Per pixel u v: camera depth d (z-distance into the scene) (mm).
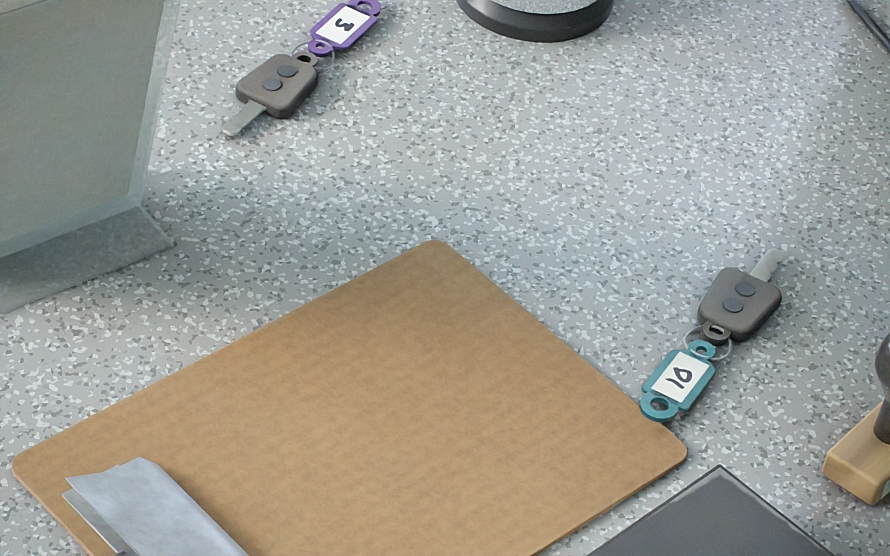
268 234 1167
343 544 1031
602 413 1099
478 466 1070
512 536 1043
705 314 1143
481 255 1170
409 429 1081
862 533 1066
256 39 1270
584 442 1085
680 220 1201
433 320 1131
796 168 1237
